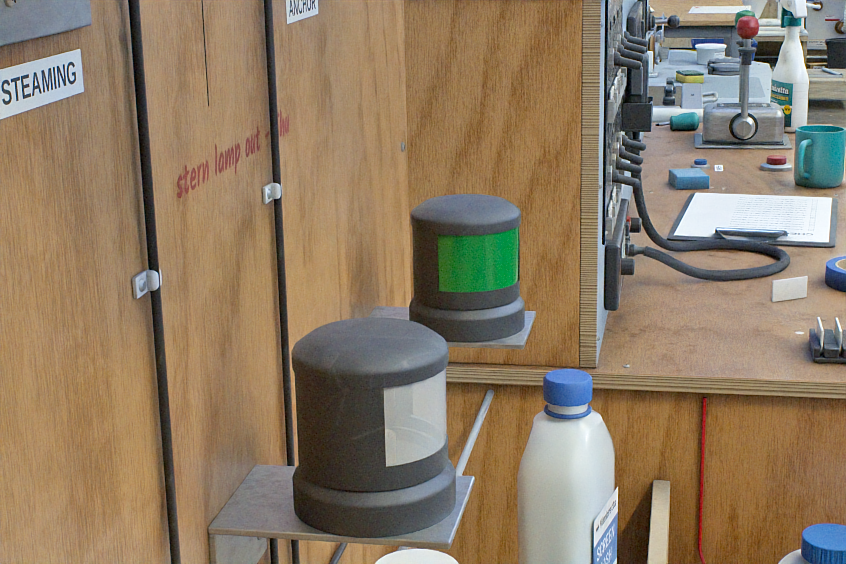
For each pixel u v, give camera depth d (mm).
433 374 667
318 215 877
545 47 1372
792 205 2151
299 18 820
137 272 588
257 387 760
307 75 842
